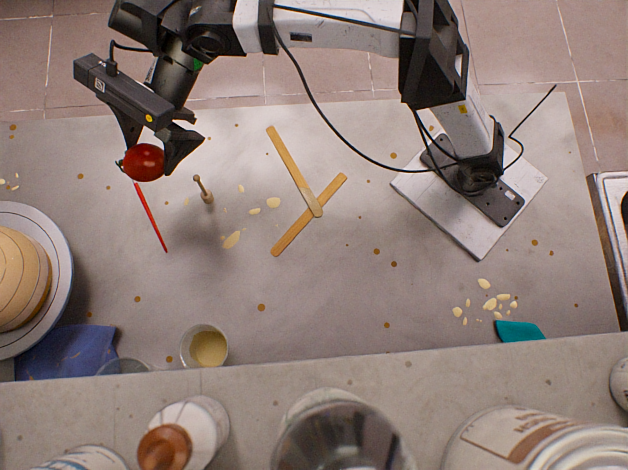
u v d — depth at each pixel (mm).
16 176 867
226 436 335
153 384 361
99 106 1837
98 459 320
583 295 850
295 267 844
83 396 357
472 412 364
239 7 518
